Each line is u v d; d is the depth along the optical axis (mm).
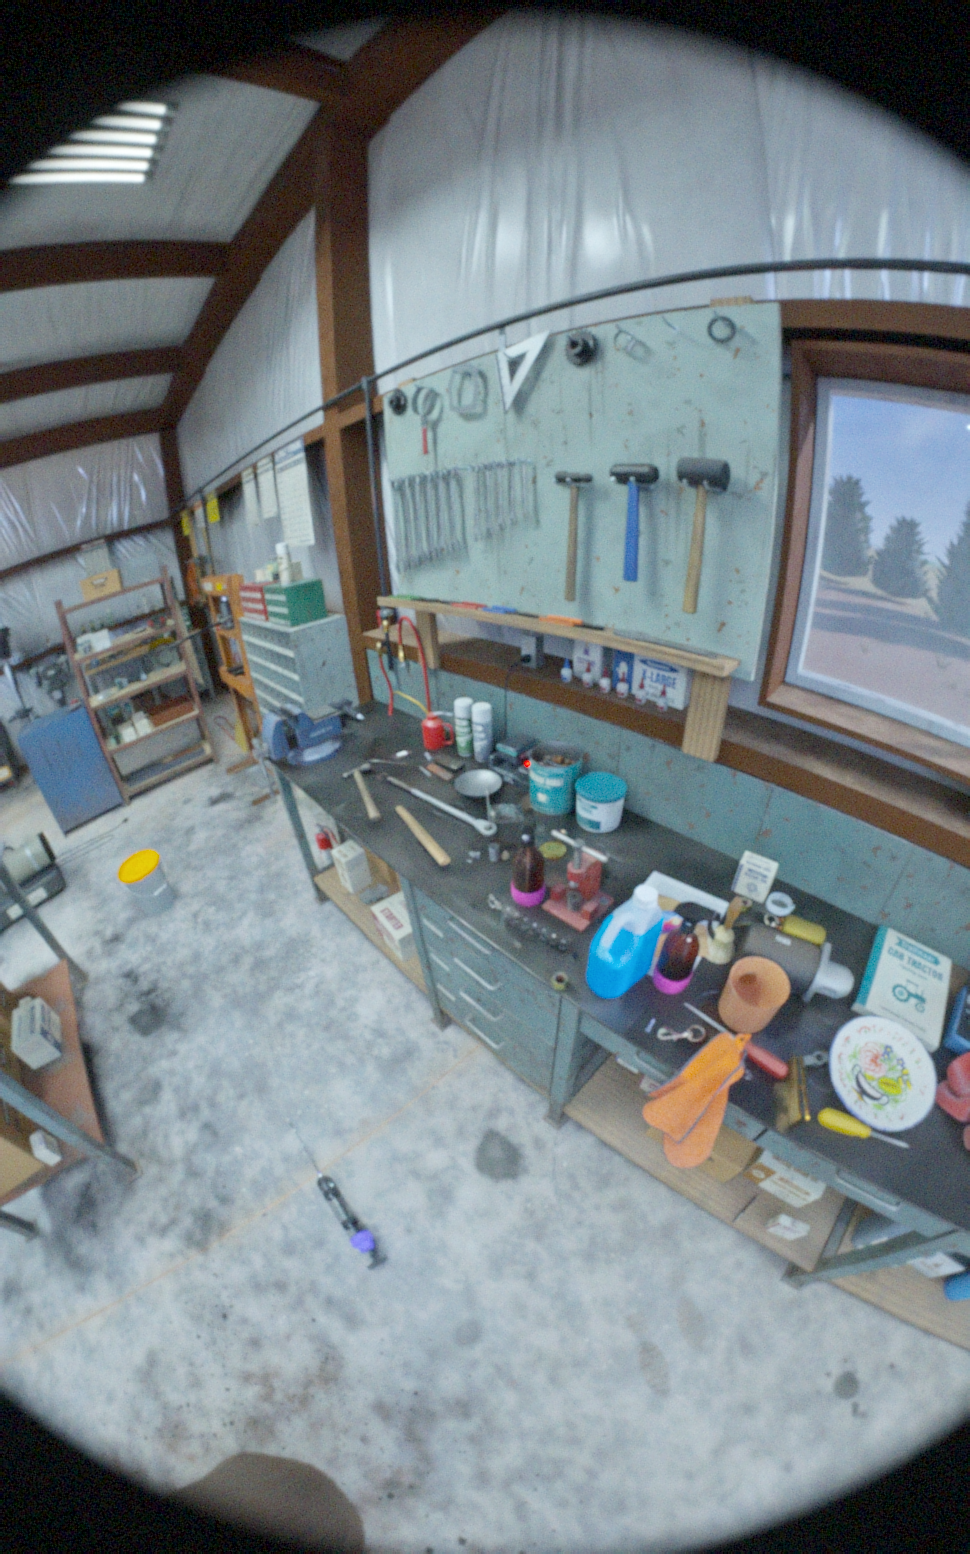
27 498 2981
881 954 854
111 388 2570
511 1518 345
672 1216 1088
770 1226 866
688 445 793
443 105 650
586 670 1384
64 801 2757
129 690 2947
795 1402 501
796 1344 649
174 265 1406
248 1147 1279
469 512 1290
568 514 1075
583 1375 697
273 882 2485
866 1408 410
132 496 3876
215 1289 830
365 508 1865
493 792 1530
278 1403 570
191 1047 1596
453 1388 674
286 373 1991
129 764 3832
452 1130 1400
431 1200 1185
